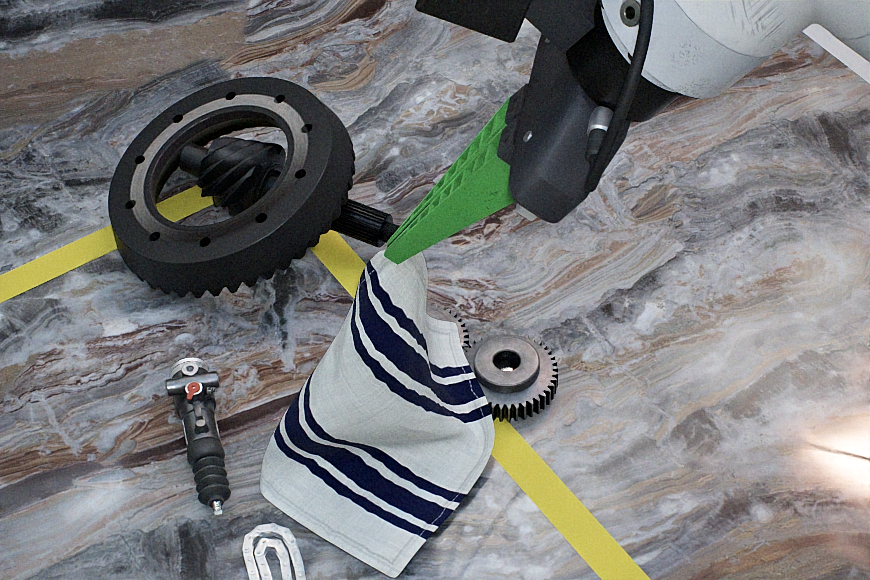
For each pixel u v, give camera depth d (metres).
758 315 1.190
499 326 1.189
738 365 1.162
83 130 1.327
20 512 1.099
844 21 0.771
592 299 1.203
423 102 1.337
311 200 1.177
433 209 0.936
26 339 1.192
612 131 0.791
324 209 1.185
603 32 0.824
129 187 1.235
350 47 1.381
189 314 1.203
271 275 1.181
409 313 1.012
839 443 1.118
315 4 1.417
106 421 1.144
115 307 1.209
